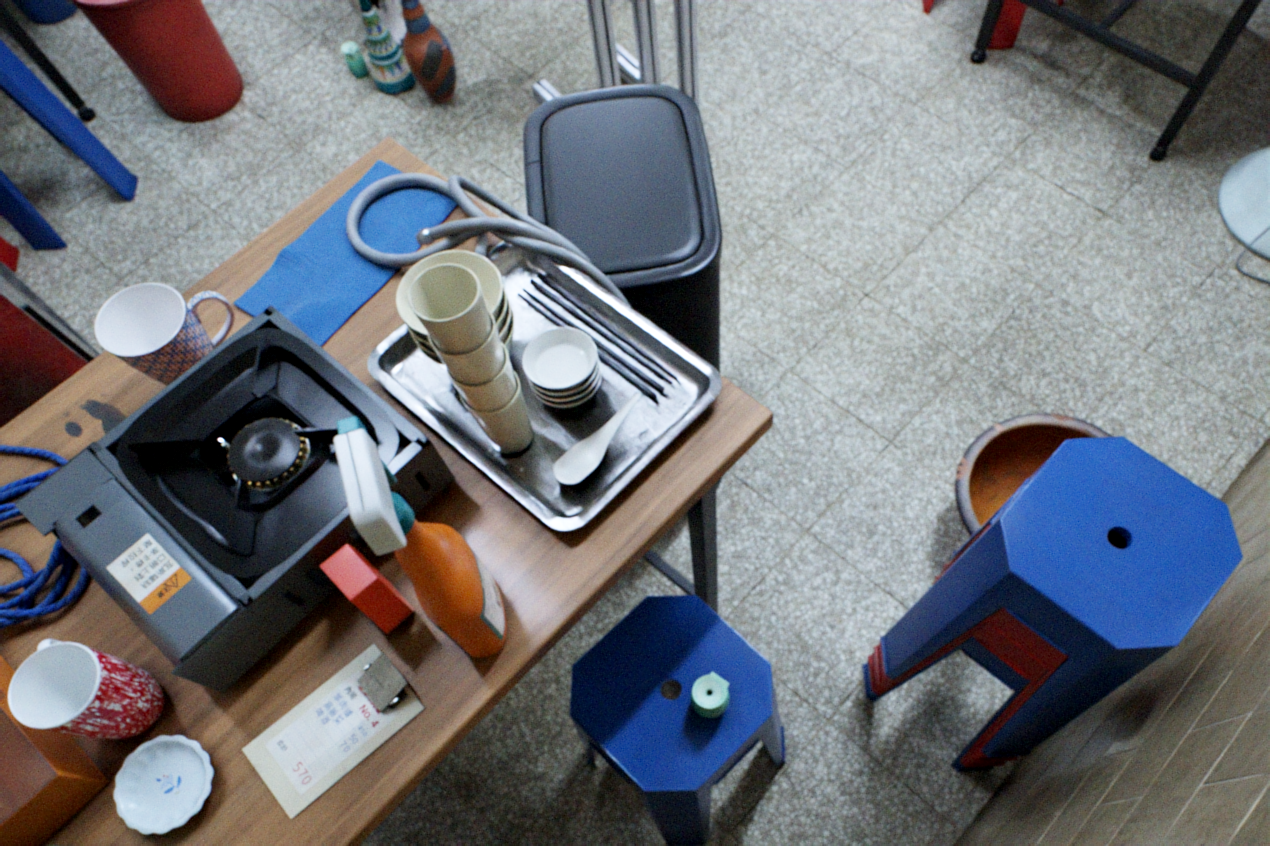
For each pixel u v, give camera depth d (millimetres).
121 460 728
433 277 627
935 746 1448
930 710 1469
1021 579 863
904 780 1430
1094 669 894
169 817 698
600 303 854
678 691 1494
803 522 1598
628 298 1023
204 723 734
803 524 1596
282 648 755
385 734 723
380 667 728
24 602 771
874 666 1413
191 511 718
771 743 1179
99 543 694
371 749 719
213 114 1999
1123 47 1749
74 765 694
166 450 725
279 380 766
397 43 1963
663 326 1091
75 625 770
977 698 1473
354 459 507
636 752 996
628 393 833
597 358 793
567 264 864
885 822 1408
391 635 756
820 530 1591
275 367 765
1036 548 874
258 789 713
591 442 803
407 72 1996
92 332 1809
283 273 895
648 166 1056
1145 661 878
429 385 845
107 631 767
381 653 729
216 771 719
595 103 1101
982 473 1538
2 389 1155
